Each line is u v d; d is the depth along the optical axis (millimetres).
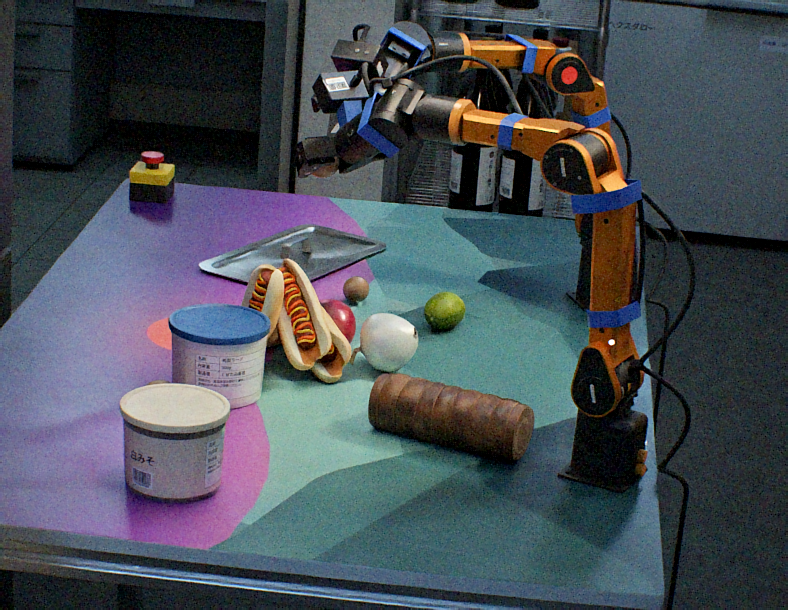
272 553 2209
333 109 2591
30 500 2288
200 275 3100
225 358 2565
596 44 4309
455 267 3227
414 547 2249
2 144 3122
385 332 2721
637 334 2983
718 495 4614
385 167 4327
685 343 5595
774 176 6396
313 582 2219
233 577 2238
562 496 2409
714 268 6279
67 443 2452
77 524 2239
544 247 3364
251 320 2626
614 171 2394
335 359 2711
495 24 4816
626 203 2358
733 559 4293
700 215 6468
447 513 2342
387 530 2287
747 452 4872
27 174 6743
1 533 2227
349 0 4165
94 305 2935
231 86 7163
